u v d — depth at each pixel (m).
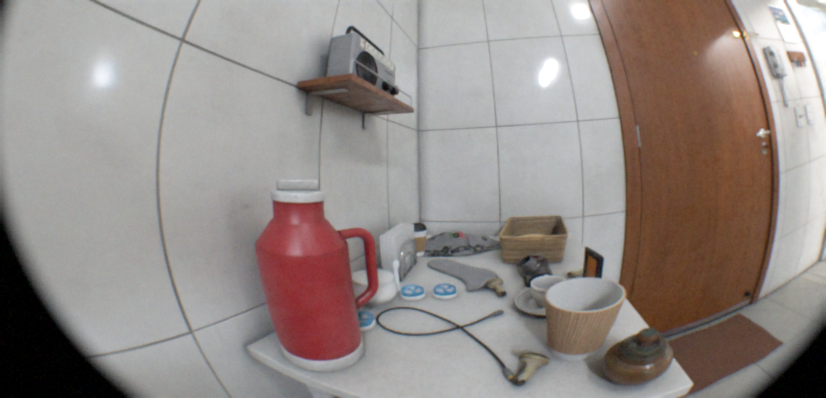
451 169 0.989
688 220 0.700
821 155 0.443
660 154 0.804
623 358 0.127
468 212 0.934
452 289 0.430
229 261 0.231
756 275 0.462
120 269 0.089
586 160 0.878
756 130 0.672
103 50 0.115
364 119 0.648
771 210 0.541
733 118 0.728
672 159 0.785
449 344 0.256
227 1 0.273
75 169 0.079
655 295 0.643
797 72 0.602
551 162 0.909
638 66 0.902
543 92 0.975
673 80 0.848
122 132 0.139
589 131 0.899
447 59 1.101
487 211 0.919
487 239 0.803
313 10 0.470
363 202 0.599
